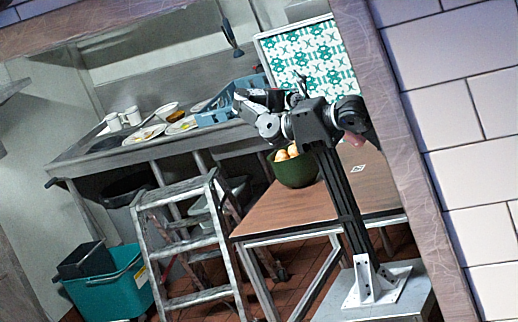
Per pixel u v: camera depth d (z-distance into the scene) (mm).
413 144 1176
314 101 3571
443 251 1222
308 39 4562
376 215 3841
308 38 4560
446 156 1180
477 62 1116
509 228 1189
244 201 5734
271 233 4066
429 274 1244
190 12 5759
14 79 5641
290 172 4308
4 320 4286
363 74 1162
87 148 5899
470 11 1094
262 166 5898
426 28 1122
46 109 5823
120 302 5396
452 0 1096
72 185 5564
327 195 4174
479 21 1095
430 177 1202
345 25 1144
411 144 1177
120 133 5934
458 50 1118
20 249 5438
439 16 1110
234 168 6108
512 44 1092
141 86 6047
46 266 5585
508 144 1143
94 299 5458
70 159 5581
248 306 4793
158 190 4999
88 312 5525
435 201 1200
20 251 5435
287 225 4038
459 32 1109
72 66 6094
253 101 3810
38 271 5524
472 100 1139
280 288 5281
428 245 1227
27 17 1326
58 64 5987
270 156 4418
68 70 6055
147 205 4856
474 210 1196
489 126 1143
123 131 5919
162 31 5886
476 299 1248
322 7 4640
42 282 5535
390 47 1148
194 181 4914
